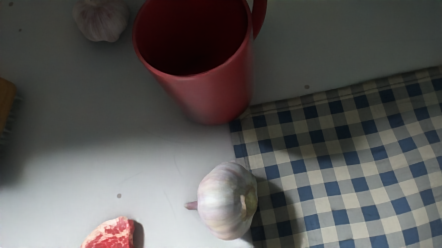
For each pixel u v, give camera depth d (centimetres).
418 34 26.4
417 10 27.1
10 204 26.5
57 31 32.1
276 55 27.6
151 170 25.7
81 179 26.3
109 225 23.7
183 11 22.1
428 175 22.0
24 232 25.5
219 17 22.8
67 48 31.2
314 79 26.3
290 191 23.5
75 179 26.4
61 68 30.5
